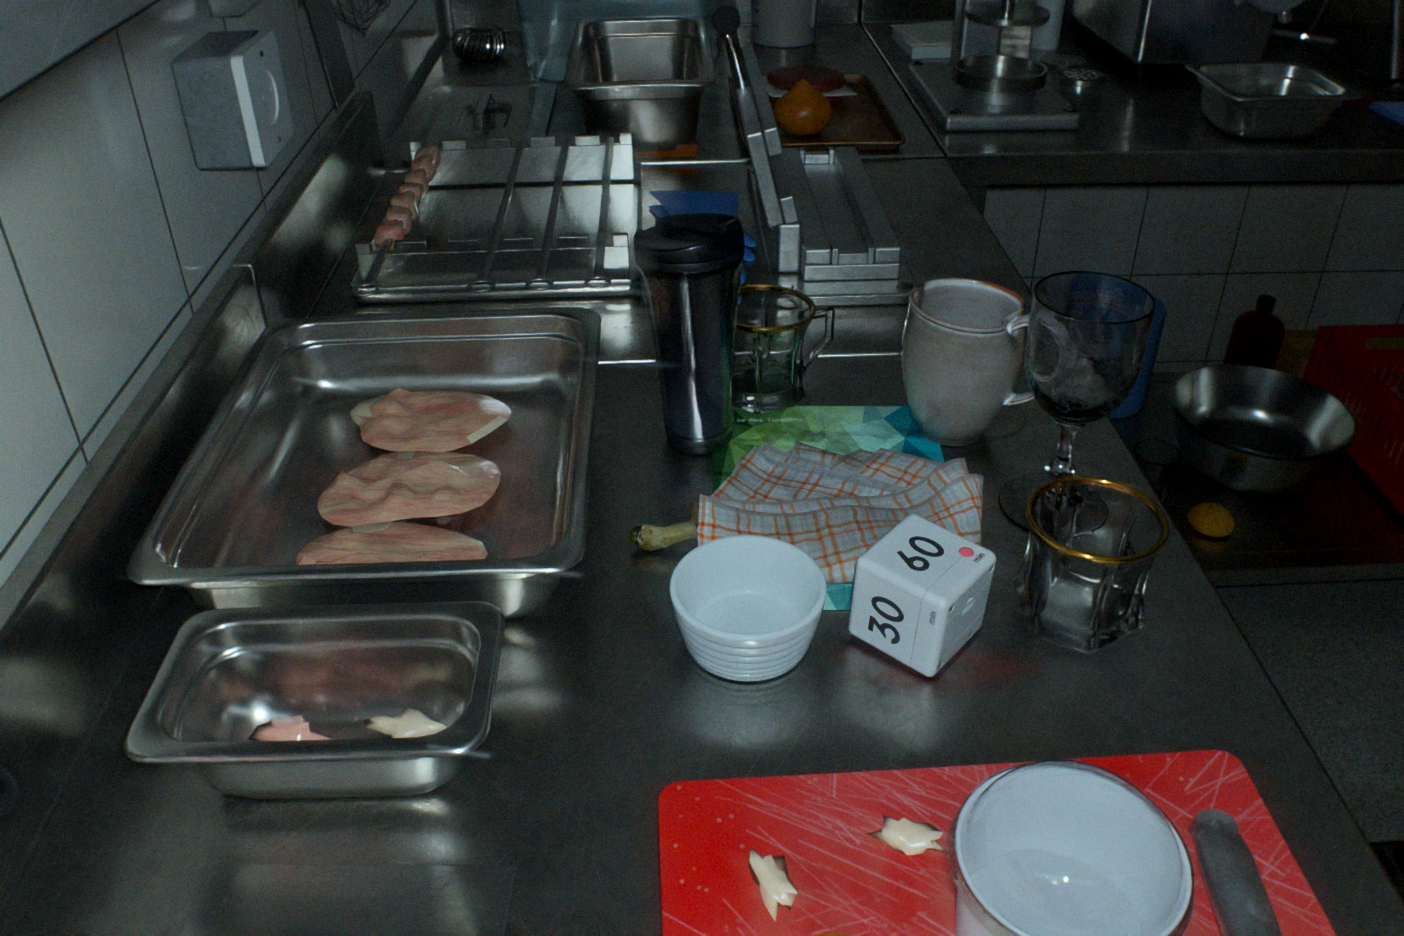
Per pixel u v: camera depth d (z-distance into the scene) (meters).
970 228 1.184
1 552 0.593
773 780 0.572
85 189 0.692
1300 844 0.549
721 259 0.746
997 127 1.436
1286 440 2.047
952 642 0.647
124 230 0.744
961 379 0.792
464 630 0.603
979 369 0.786
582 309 0.897
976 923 0.460
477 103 1.543
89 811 0.577
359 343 0.897
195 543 0.703
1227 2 1.556
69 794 0.586
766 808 0.558
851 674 0.653
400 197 1.125
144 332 0.770
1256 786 0.580
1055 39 1.765
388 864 0.550
